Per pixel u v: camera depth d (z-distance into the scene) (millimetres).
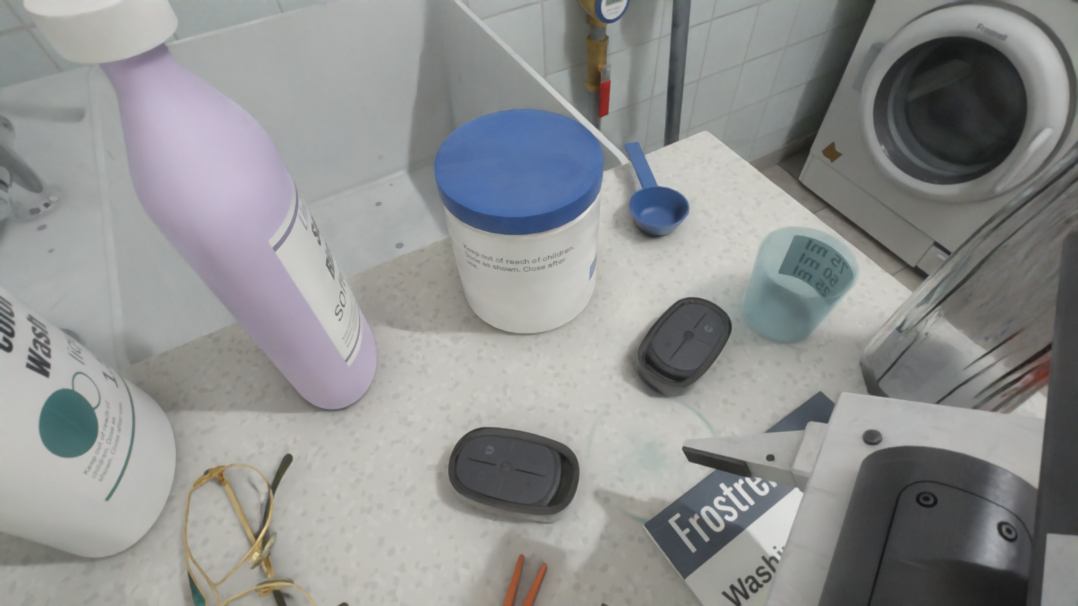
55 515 253
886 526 150
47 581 294
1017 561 136
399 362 372
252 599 286
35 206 524
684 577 284
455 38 838
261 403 356
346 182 993
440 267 423
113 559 300
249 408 354
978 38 1134
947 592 132
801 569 172
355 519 310
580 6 1027
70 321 451
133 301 486
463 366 369
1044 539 85
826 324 381
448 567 293
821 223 441
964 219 1356
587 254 346
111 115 673
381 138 970
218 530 308
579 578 288
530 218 291
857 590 143
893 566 141
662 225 416
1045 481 91
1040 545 85
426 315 396
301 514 312
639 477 320
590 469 324
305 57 821
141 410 314
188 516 313
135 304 487
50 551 304
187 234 218
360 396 351
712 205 457
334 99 884
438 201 984
